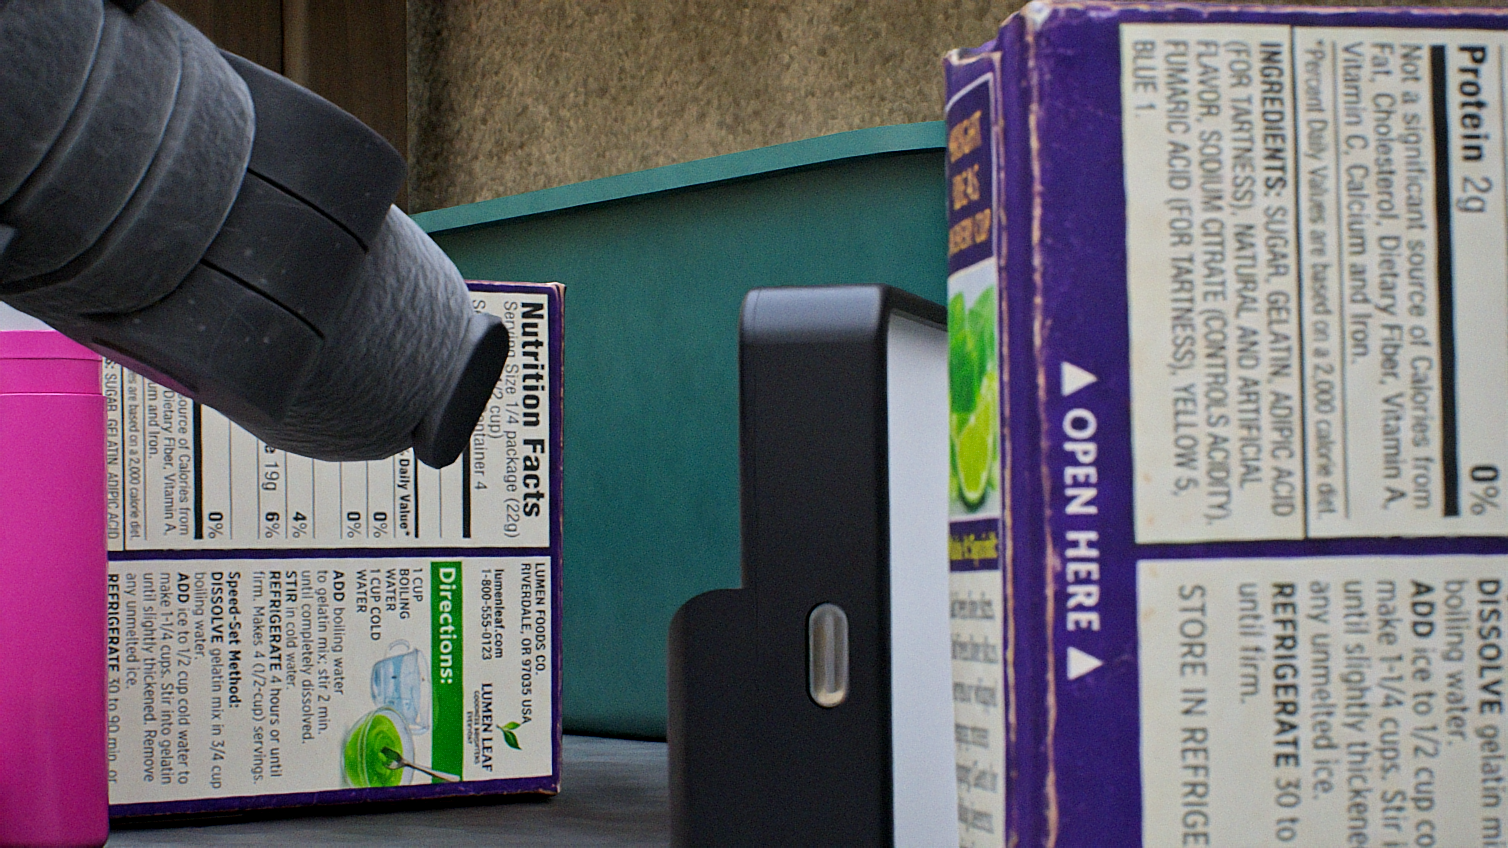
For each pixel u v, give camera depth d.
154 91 0.246
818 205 0.524
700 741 0.285
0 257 0.240
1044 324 0.220
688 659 0.285
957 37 0.961
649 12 1.089
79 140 0.242
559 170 1.131
